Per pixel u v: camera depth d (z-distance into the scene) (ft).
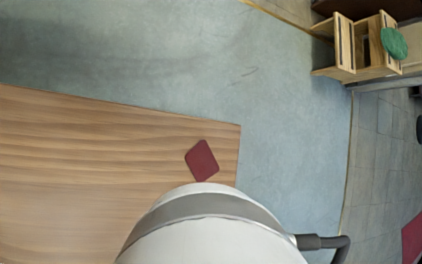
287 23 4.536
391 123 6.457
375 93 6.027
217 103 3.801
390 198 6.449
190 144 0.937
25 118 0.686
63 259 0.722
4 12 2.461
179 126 0.917
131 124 0.837
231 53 3.935
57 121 0.731
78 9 2.894
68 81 2.853
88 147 0.773
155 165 0.873
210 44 3.761
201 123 0.960
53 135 0.724
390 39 3.587
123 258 0.196
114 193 0.807
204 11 3.723
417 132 7.434
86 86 2.951
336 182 5.145
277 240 0.201
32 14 2.636
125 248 0.223
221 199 0.261
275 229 0.230
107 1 3.061
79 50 2.910
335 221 5.144
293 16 4.627
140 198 0.847
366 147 5.750
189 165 0.922
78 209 0.753
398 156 6.683
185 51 3.568
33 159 0.695
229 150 1.017
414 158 7.381
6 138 0.659
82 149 0.764
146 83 3.300
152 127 0.871
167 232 0.200
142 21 3.280
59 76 2.804
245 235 0.189
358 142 5.573
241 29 4.037
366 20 4.117
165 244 0.181
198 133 0.953
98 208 0.782
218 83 3.815
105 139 0.798
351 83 5.190
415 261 8.471
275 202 4.314
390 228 6.536
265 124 4.232
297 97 4.605
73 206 0.746
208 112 3.726
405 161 6.963
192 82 3.612
